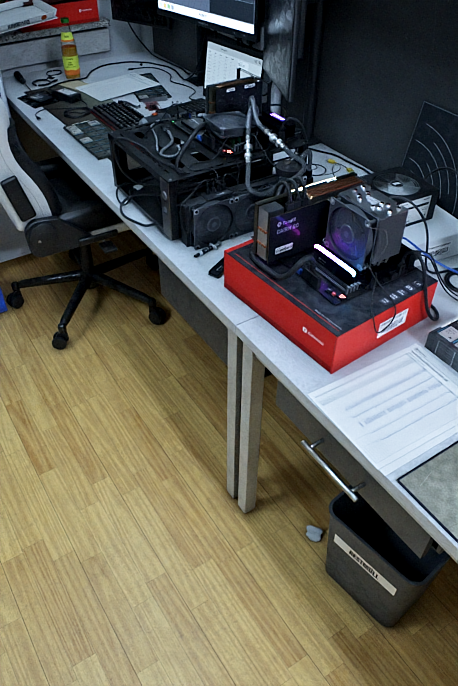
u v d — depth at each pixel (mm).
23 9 2426
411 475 1008
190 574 1638
